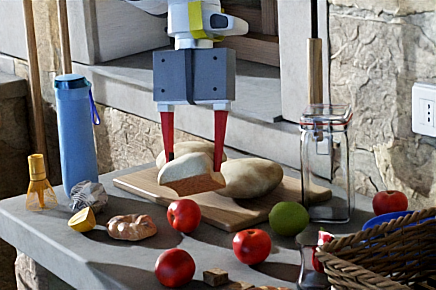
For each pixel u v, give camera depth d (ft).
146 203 6.419
